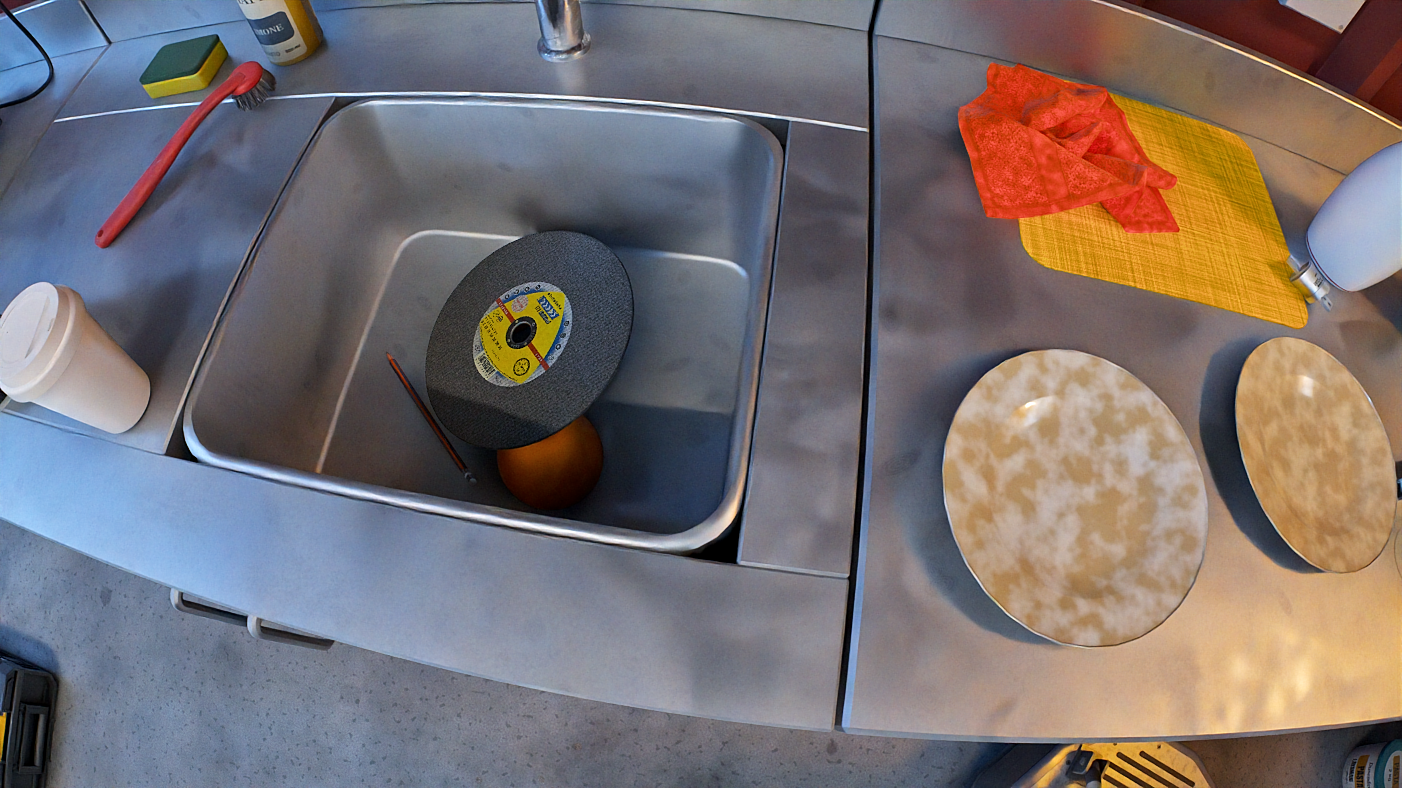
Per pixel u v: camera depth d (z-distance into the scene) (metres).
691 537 0.423
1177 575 0.395
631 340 0.712
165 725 1.127
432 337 0.674
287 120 0.570
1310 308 0.507
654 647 0.396
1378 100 0.534
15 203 0.548
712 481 0.654
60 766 1.055
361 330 0.705
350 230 0.647
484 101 0.572
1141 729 0.371
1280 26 0.513
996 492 0.427
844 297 0.492
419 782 1.129
